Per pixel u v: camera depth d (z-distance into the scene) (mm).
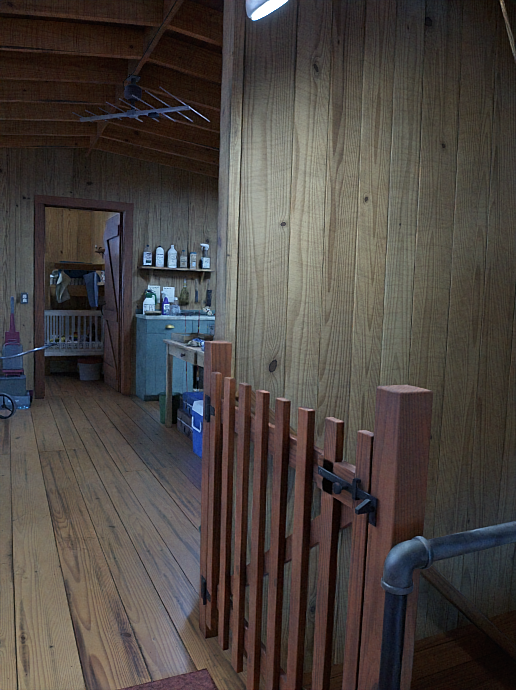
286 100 1816
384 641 825
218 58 3451
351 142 1933
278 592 1319
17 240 5540
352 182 1950
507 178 2254
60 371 7501
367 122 1952
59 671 1615
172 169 6118
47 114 4344
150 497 3085
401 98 2001
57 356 7396
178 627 1871
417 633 2298
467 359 2256
